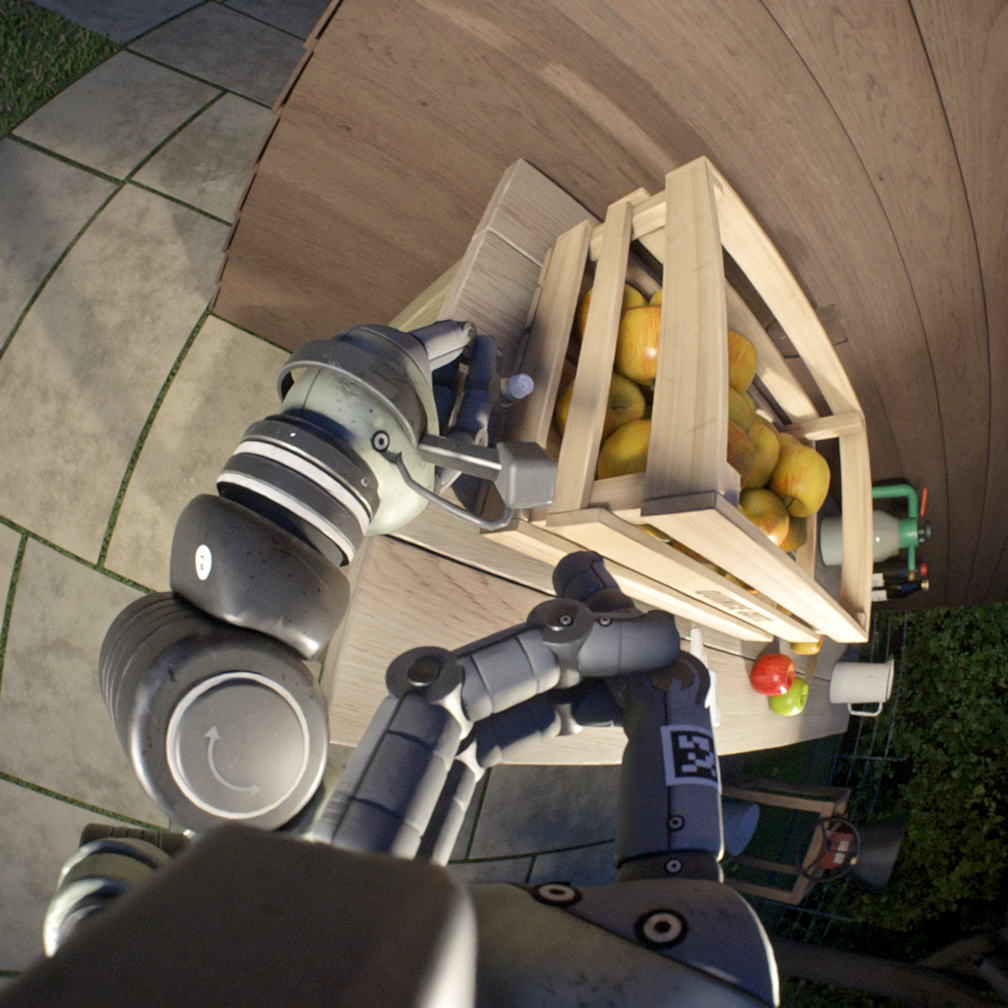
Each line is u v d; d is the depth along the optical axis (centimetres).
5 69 38.6
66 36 47.1
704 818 7.2
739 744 61.8
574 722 12.3
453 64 35.1
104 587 72.1
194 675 10.0
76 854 11.8
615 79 34.1
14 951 31.9
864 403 71.6
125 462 77.7
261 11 88.1
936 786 265.2
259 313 90.3
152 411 82.4
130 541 77.4
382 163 50.6
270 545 12.6
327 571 14.1
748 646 64.0
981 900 179.8
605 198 51.3
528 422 35.3
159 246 80.9
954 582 138.1
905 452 78.6
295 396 16.5
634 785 8.4
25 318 58.1
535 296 42.7
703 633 55.7
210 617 12.1
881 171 30.8
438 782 8.4
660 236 40.0
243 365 96.8
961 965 104.2
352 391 16.3
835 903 283.0
